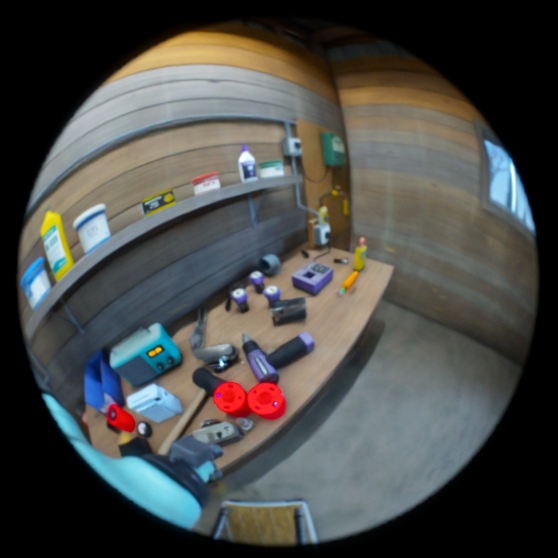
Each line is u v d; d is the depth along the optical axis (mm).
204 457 86
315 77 615
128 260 457
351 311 591
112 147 231
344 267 838
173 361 432
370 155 1103
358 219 1577
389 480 299
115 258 414
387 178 1118
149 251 515
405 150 829
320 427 851
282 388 400
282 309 549
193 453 79
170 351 435
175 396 377
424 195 928
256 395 319
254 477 550
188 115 378
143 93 166
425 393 766
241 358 497
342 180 1258
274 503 315
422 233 1112
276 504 302
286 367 454
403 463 372
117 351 338
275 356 438
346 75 603
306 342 458
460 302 966
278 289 621
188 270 666
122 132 226
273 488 467
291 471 585
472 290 813
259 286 732
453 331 1081
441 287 1127
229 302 709
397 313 1549
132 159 323
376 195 1293
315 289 672
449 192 713
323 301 661
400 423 670
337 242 1538
